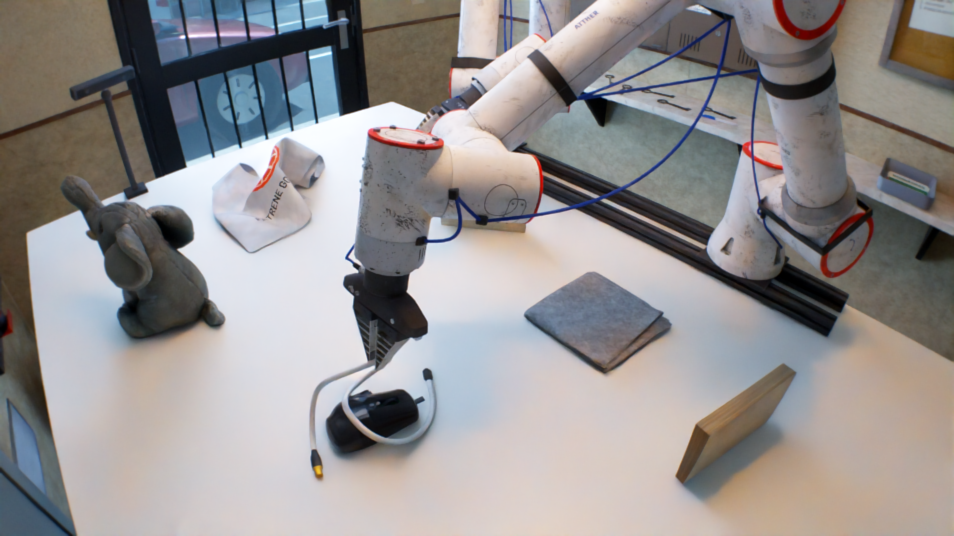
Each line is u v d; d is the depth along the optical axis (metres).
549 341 0.819
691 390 0.733
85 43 1.548
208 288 0.917
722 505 0.580
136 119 1.815
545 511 0.585
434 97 2.849
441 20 2.641
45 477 1.188
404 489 0.607
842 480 0.590
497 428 0.684
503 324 0.850
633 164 2.463
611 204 1.173
